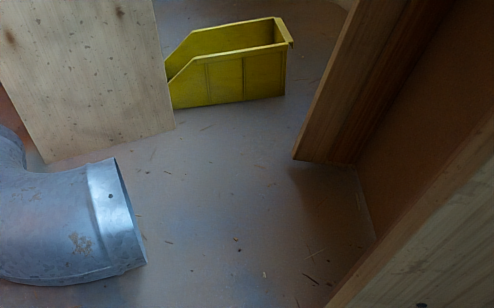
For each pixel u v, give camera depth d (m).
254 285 0.478
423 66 0.418
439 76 0.387
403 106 0.448
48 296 0.538
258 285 0.476
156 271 0.526
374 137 0.510
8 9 0.567
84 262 0.446
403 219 0.266
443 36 0.390
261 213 0.559
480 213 0.224
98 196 0.450
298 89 0.770
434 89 0.392
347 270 0.464
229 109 0.774
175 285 0.503
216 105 0.796
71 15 0.586
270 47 0.687
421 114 0.408
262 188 0.595
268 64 0.719
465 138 0.236
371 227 0.499
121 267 0.467
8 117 0.976
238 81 0.752
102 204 0.445
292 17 1.025
